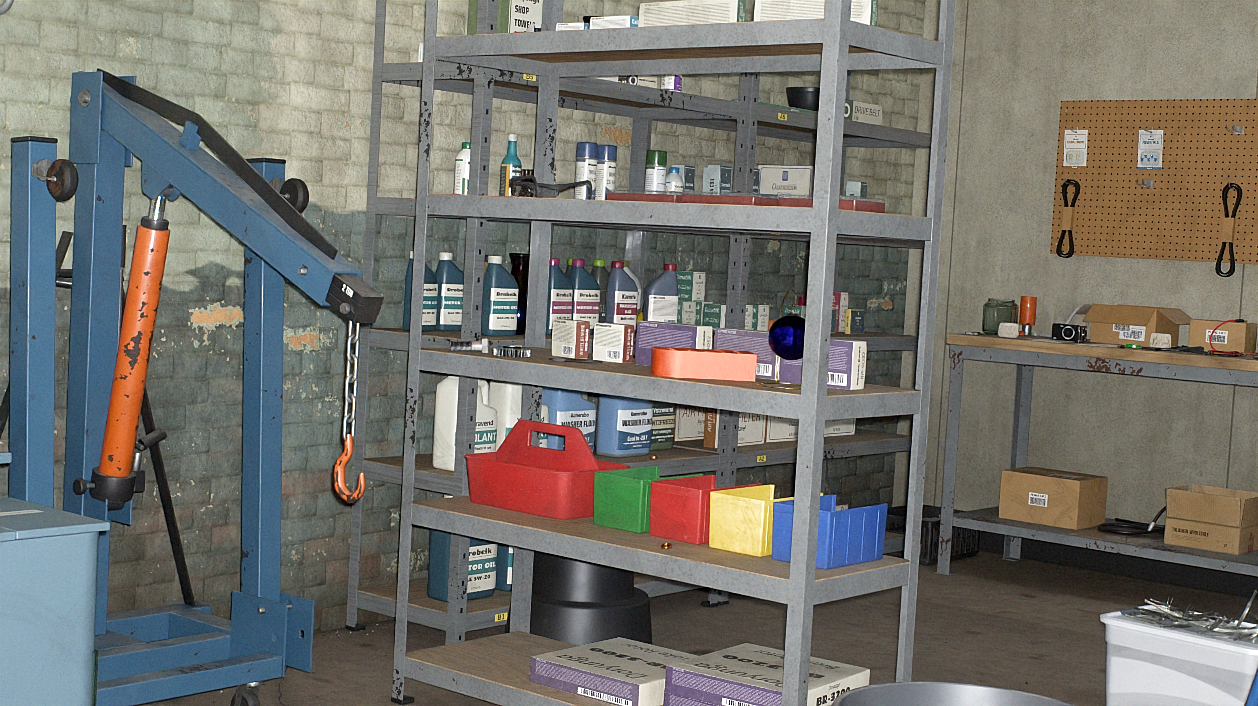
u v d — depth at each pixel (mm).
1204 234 6479
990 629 5608
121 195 4078
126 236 4446
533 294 4617
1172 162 6556
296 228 3617
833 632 5431
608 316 5435
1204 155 6477
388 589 5113
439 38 4222
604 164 5390
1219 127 6440
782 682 3767
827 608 5794
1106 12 6778
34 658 2939
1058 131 6911
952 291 7220
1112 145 6709
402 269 5178
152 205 3919
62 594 2970
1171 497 6135
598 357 4228
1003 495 6558
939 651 5250
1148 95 6671
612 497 4091
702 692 3805
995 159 7089
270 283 4143
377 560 5194
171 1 4492
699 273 5975
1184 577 6589
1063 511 6402
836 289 6872
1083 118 6785
